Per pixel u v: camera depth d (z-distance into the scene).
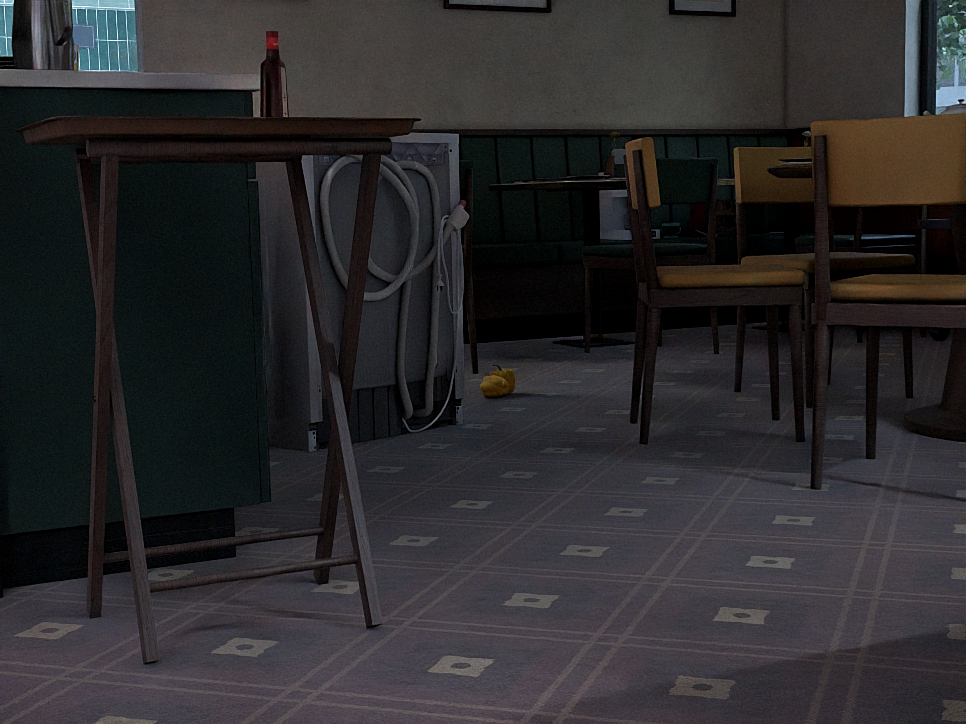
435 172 4.208
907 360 4.669
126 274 2.631
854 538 2.811
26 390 2.571
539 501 3.223
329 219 3.884
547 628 2.269
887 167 3.107
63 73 2.532
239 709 1.940
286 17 6.777
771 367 4.271
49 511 2.608
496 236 7.193
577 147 7.412
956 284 3.133
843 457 3.670
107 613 2.418
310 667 2.107
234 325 2.728
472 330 5.620
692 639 2.196
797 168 3.789
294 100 6.829
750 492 3.266
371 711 1.919
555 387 5.166
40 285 2.566
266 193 3.960
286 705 1.951
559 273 6.937
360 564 2.301
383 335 4.099
